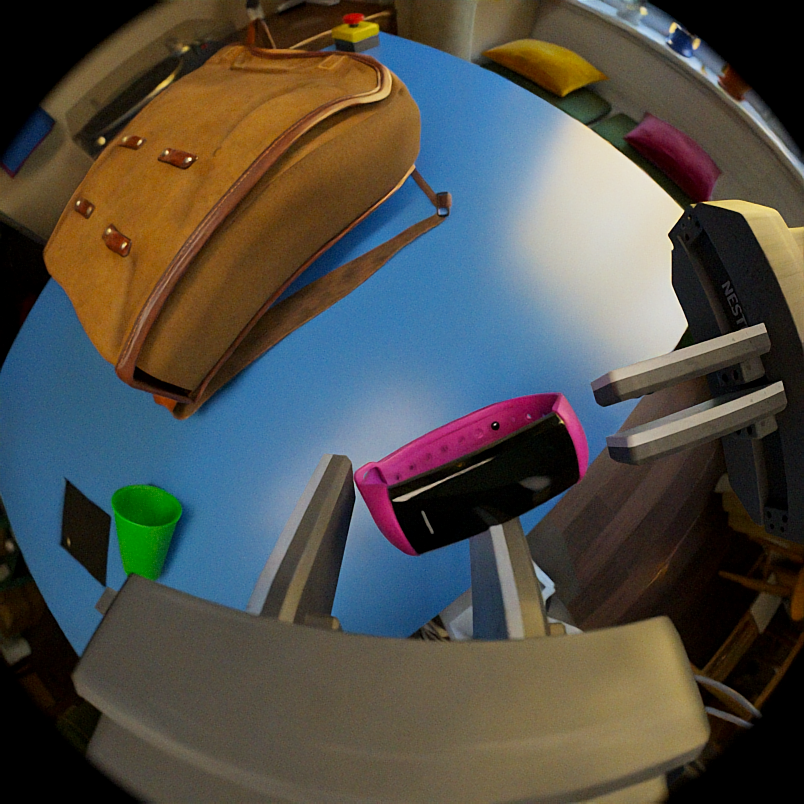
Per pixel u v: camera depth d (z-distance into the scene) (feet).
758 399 0.192
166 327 0.653
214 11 1.303
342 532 0.291
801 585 1.678
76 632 0.996
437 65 1.298
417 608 0.993
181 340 0.701
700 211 0.230
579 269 1.107
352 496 0.334
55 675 3.189
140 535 0.829
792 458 0.179
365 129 0.700
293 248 0.848
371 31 1.211
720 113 1.466
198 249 0.601
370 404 1.077
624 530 3.328
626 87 2.114
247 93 0.624
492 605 0.192
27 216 1.533
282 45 1.444
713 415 0.213
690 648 3.003
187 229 0.583
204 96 0.642
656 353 1.058
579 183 1.157
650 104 2.074
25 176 1.235
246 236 0.685
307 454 1.066
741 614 2.979
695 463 3.364
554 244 1.122
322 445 1.067
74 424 1.123
